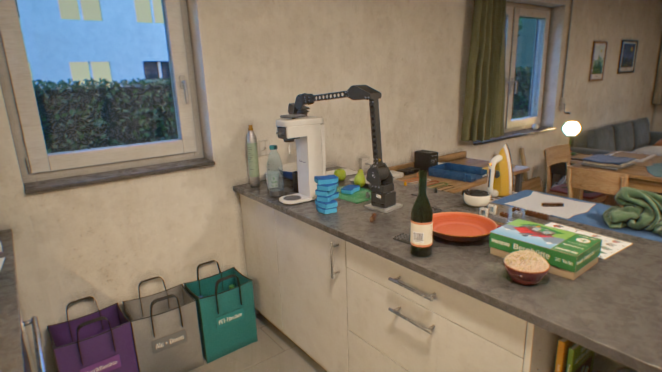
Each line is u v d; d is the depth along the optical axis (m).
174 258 2.417
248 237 2.600
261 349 2.465
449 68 3.548
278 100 2.632
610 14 5.156
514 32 4.239
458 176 3.048
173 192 2.344
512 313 1.164
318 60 2.754
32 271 2.009
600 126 5.584
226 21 2.345
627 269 1.341
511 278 1.293
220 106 2.414
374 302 1.713
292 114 2.118
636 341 0.991
